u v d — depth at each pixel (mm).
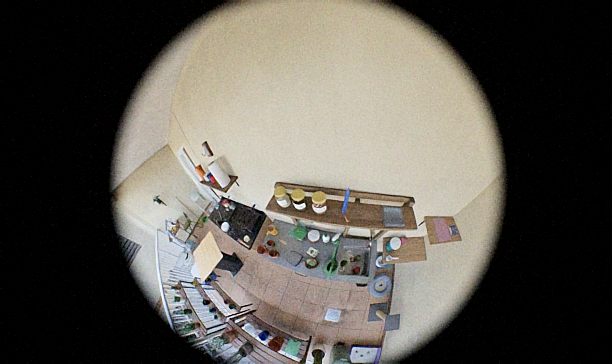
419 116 188
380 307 654
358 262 877
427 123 185
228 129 474
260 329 506
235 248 1718
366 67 161
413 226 349
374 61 137
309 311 854
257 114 382
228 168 780
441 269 277
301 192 503
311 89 270
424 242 637
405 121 229
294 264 839
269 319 726
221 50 130
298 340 418
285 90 287
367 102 247
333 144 408
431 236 364
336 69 196
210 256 919
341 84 231
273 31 106
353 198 596
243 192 1016
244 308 811
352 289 1027
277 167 595
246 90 295
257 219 1101
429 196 372
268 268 1444
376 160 389
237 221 1115
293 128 403
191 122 475
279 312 840
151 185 800
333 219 494
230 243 1801
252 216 1130
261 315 765
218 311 433
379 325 445
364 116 287
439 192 321
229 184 747
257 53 170
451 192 271
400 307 441
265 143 494
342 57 159
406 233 727
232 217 1188
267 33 110
